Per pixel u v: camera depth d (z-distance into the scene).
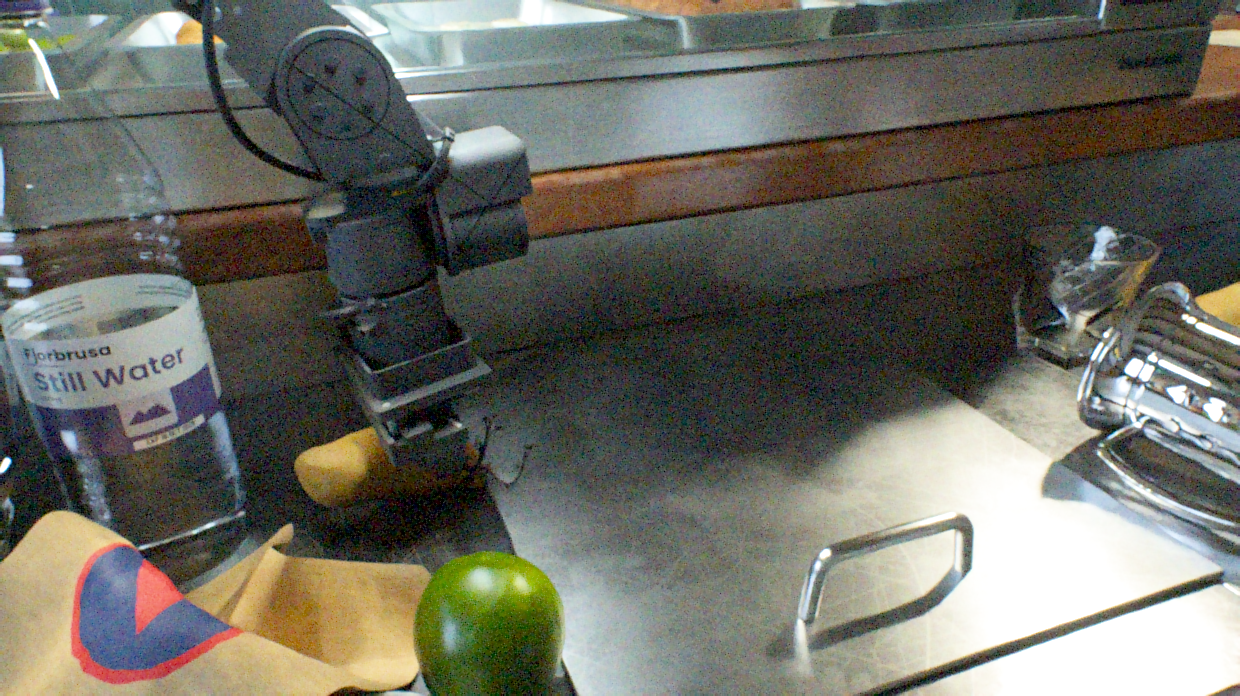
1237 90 0.799
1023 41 0.700
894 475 0.567
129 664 0.352
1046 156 0.742
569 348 0.764
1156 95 0.772
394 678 0.426
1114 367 0.559
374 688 0.382
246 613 0.422
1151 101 0.768
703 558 0.496
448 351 0.500
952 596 0.465
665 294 0.799
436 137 0.562
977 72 0.693
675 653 0.432
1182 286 0.577
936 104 0.692
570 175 0.599
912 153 0.690
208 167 0.522
